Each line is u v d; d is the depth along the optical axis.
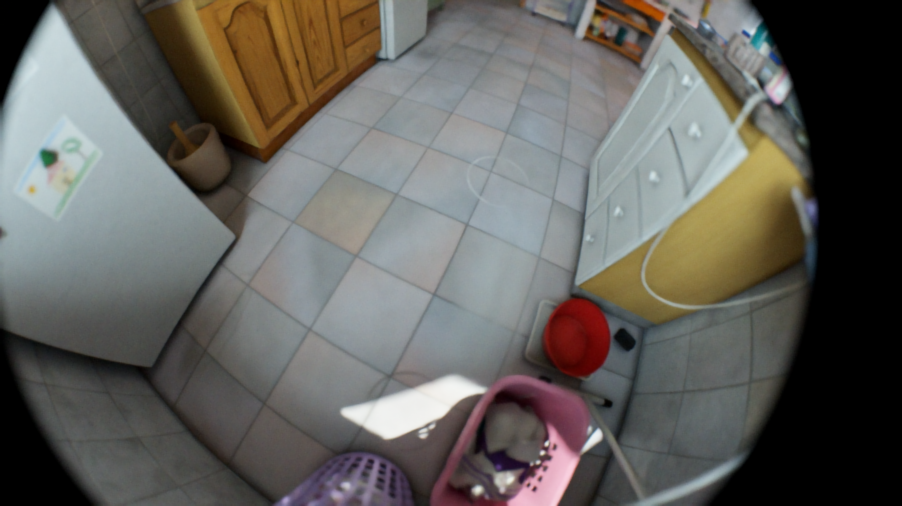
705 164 0.337
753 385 0.236
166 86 0.937
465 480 0.510
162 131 1.029
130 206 0.533
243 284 0.952
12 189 0.196
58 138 0.281
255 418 0.712
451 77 1.612
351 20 1.204
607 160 0.916
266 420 0.711
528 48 1.929
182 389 0.731
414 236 1.049
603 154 0.978
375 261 1.001
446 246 1.027
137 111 0.853
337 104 1.472
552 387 0.562
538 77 1.669
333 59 1.265
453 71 1.654
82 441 0.240
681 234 0.442
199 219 0.795
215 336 0.845
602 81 1.742
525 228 1.061
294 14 0.889
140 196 0.555
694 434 0.338
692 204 0.381
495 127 1.363
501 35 2.044
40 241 0.288
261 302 0.919
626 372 0.745
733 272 0.386
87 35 0.457
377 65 1.698
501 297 0.925
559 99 1.538
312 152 1.281
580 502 0.521
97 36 0.501
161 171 0.596
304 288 0.949
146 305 0.663
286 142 1.326
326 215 1.100
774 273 0.281
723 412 0.287
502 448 0.541
